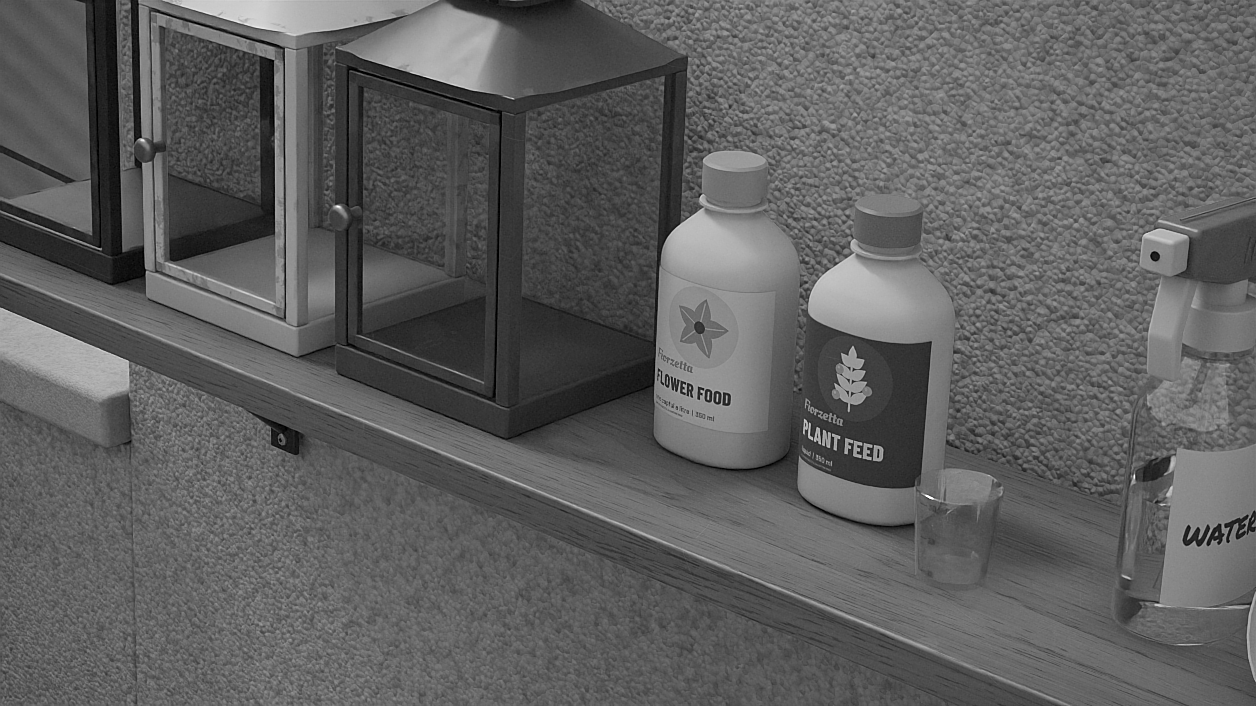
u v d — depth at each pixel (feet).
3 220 5.645
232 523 6.313
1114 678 4.069
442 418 4.891
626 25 4.873
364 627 6.087
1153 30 4.419
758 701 5.347
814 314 4.499
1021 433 4.779
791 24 4.901
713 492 4.637
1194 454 4.048
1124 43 4.460
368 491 5.969
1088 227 4.589
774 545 4.452
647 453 4.780
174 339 5.198
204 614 6.466
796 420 4.944
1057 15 4.531
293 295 5.095
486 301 4.759
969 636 4.178
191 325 5.270
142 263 5.498
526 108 4.626
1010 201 4.680
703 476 4.697
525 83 4.639
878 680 5.130
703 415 4.699
